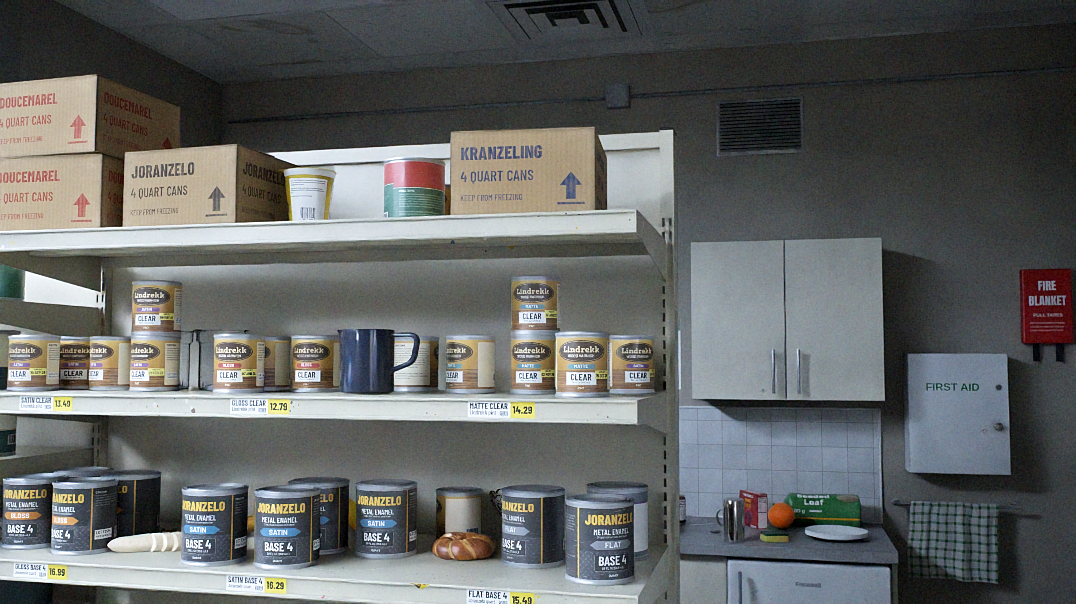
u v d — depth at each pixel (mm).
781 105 4132
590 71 4348
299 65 4483
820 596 3393
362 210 2009
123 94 1778
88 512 1703
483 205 1534
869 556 3363
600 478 1859
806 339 3767
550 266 1908
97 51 3907
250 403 1578
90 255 1907
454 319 1948
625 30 4020
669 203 1838
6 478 1798
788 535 3534
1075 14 3816
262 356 1710
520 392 1653
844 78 4088
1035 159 3894
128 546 1714
